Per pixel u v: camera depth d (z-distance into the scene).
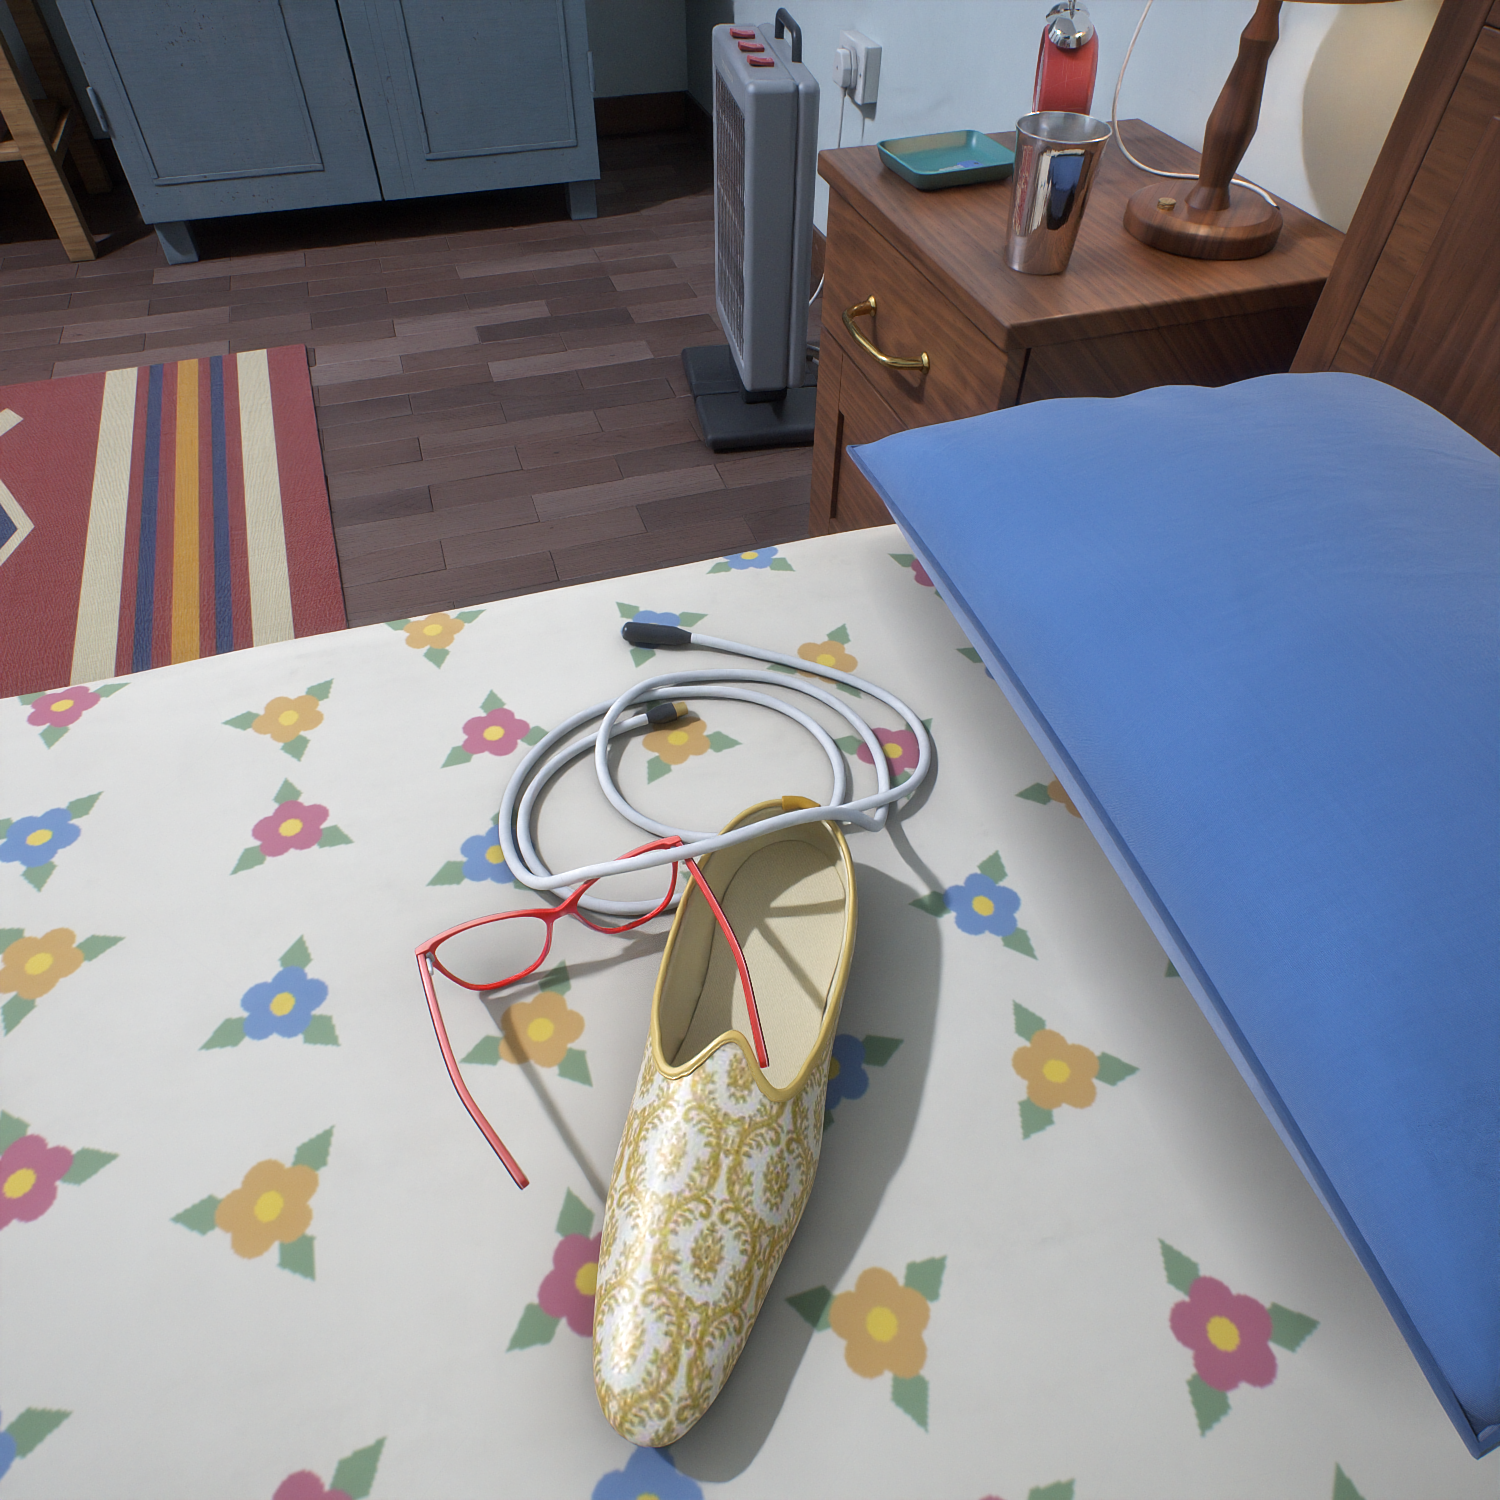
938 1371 0.407
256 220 2.339
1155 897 0.474
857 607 0.725
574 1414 0.395
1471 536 0.528
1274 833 0.436
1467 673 0.453
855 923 0.502
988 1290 0.428
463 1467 0.384
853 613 0.720
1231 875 0.440
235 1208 0.444
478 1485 0.380
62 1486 0.378
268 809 0.595
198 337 1.956
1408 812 0.419
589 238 2.299
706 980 0.504
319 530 1.539
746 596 0.730
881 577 0.747
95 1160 0.455
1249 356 0.923
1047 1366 0.409
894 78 1.694
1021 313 0.823
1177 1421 0.396
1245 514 0.545
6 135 2.110
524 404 1.807
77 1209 0.441
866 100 1.760
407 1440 0.389
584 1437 0.390
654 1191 0.413
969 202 0.981
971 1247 0.440
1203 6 1.059
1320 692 0.459
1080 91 0.986
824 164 1.067
